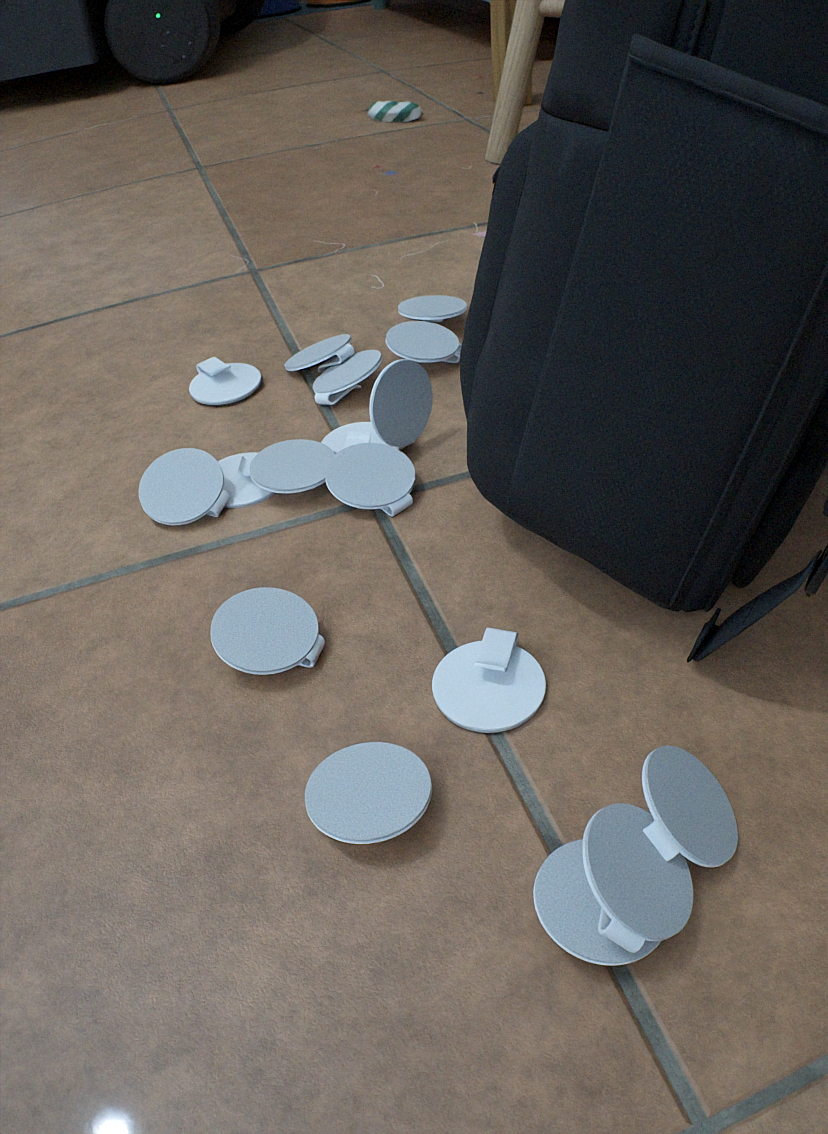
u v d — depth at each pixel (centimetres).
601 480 32.5
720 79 21.5
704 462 29.6
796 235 23.0
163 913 29.9
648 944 26.8
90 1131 24.2
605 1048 25.5
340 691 37.1
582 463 32.7
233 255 72.3
